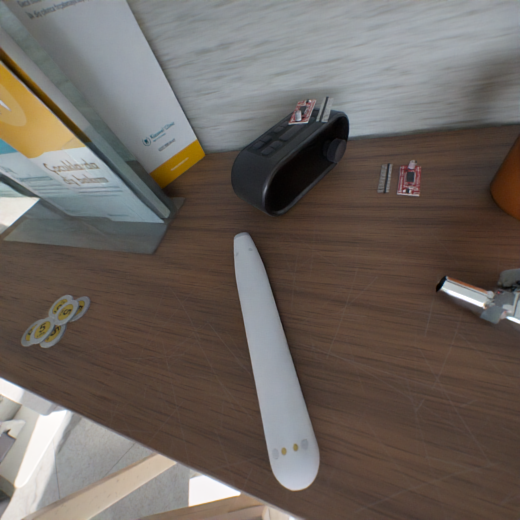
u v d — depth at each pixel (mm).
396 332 140
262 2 195
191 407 142
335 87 241
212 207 260
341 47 210
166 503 633
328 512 103
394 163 231
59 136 167
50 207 304
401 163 229
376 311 150
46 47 177
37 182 253
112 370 170
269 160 176
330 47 212
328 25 199
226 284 192
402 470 106
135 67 225
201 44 232
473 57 197
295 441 104
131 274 226
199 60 246
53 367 184
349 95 244
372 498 103
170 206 282
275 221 223
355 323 149
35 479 745
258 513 141
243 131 313
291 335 154
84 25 187
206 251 221
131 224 279
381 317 147
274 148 183
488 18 176
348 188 226
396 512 99
